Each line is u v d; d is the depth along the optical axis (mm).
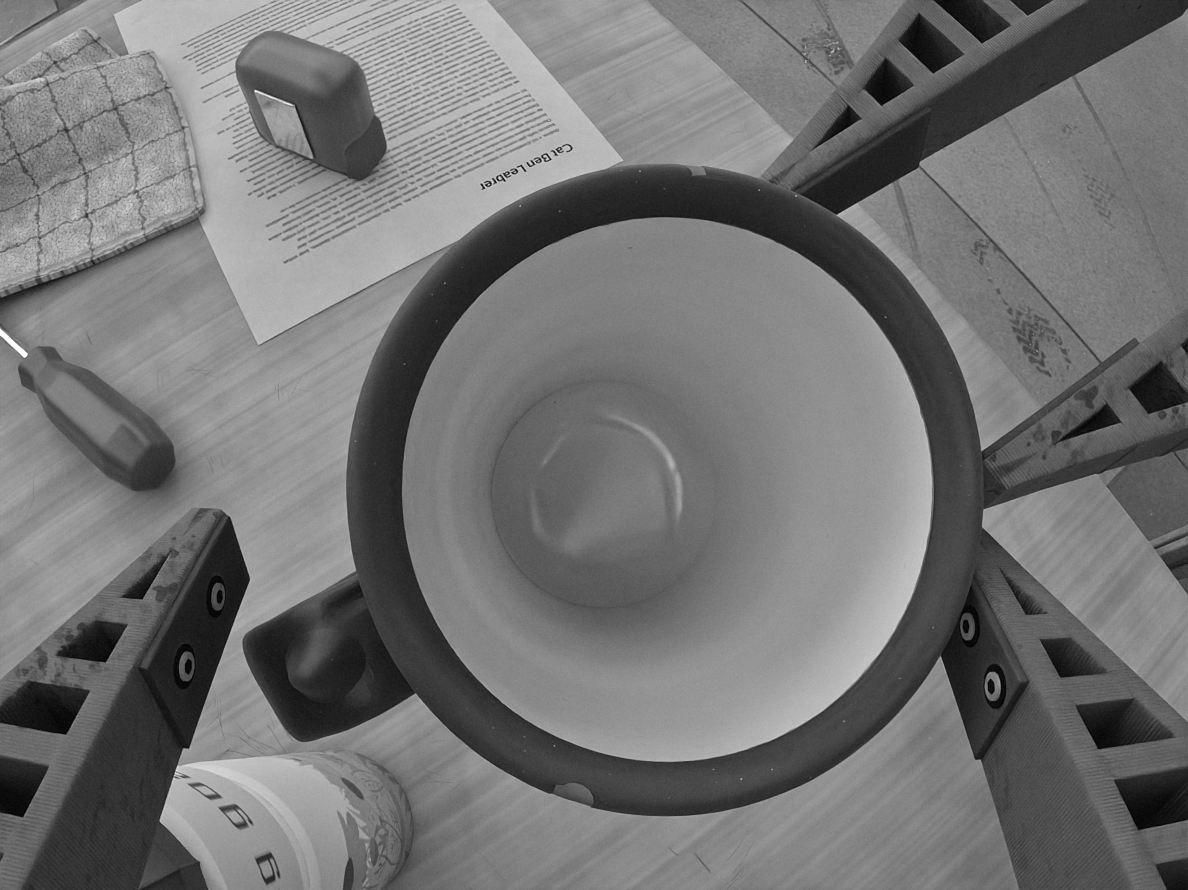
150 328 377
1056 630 78
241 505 348
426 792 308
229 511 346
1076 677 72
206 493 349
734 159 431
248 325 380
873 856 305
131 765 68
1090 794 60
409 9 464
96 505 343
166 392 365
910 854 306
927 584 83
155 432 331
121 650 71
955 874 303
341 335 381
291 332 380
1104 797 60
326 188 411
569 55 454
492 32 458
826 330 95
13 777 61
